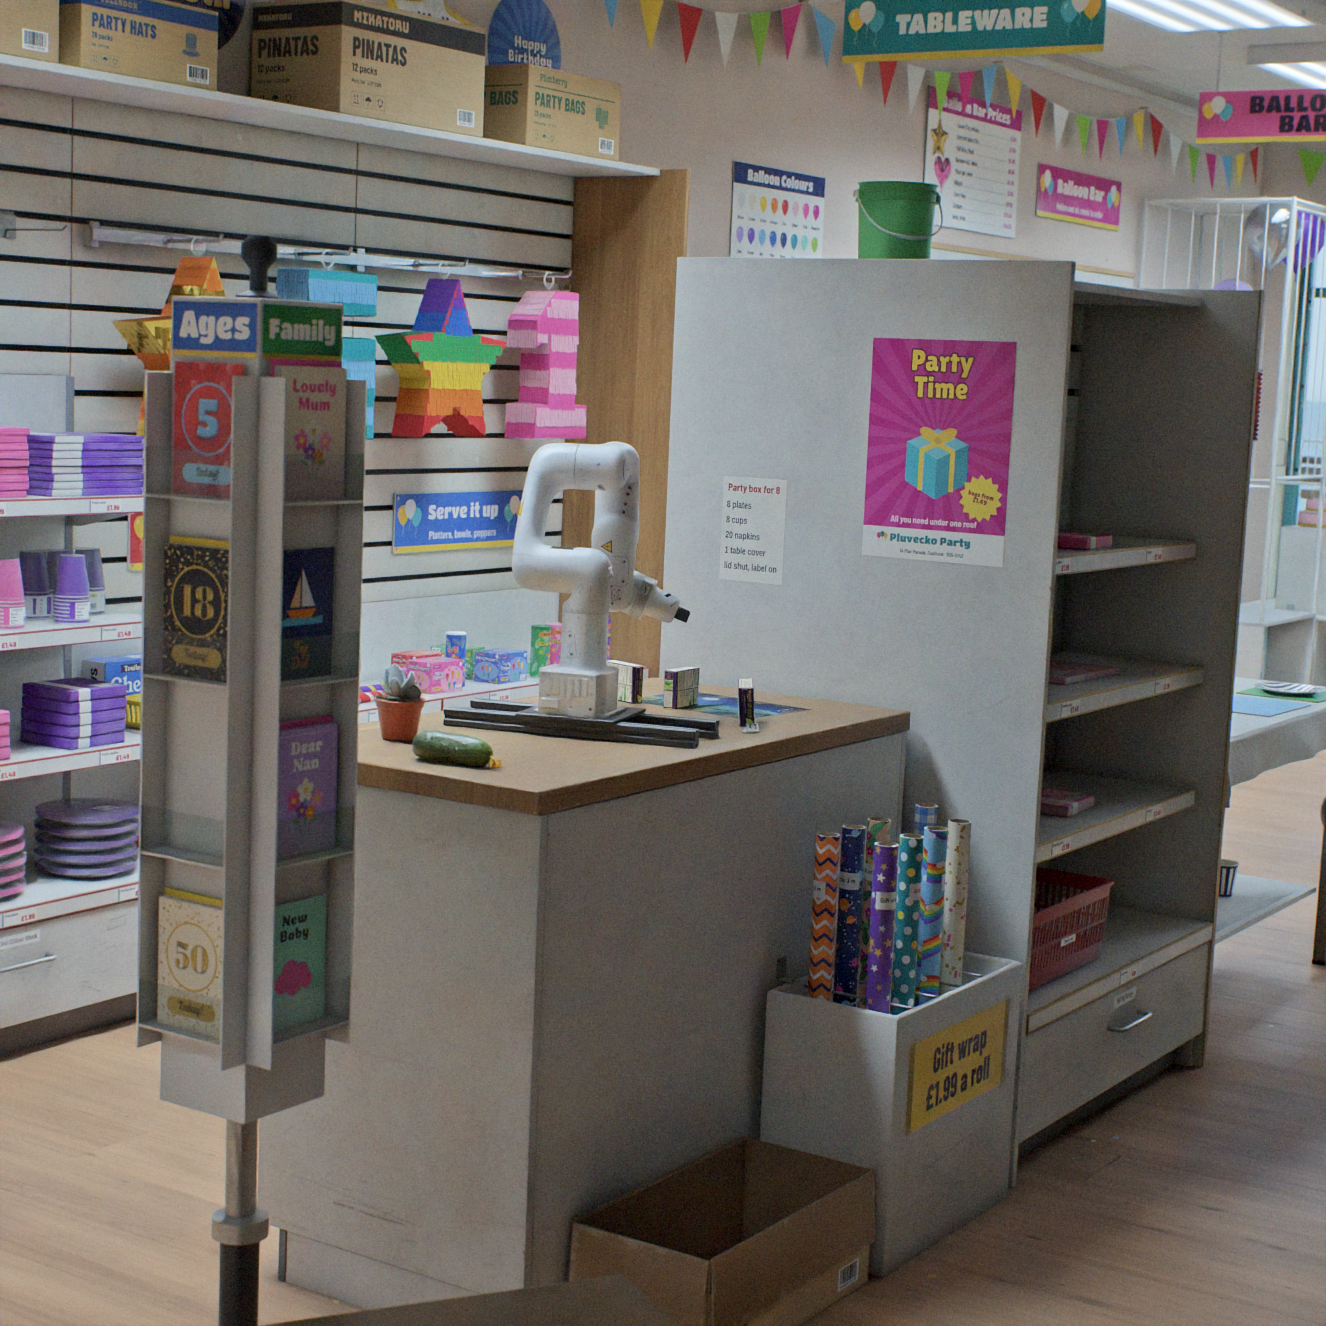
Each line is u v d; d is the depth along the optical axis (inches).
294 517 118.89
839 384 174.88
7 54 185.85
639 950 144.79
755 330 178.60
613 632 274.00
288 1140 147.90
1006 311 166.72
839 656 176.89
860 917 160.07
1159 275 428.85
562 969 137.84
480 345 247.96
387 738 149.13
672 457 183.87
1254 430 202.24
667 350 266.36
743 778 153.28
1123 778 207.51
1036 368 165.80
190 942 120.45
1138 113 408.21
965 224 358.96
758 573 180.28
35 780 211.93
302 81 221.61
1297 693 234.16
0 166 201.70
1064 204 389.06
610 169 259.59
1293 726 220.48
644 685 180.58
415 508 253.09
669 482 184.24
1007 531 168.15
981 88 359.44
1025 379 166.35
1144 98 411.53
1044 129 380.24
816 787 161.87
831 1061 154.99
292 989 122.15
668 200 264.54
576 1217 141.06
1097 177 399.32
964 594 170.52
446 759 141.25
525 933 135.65
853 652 176.17
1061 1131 185.57
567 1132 140.17
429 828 139.09
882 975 154.34
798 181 315.62
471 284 257.48
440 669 242.10
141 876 120.98
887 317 172.13
